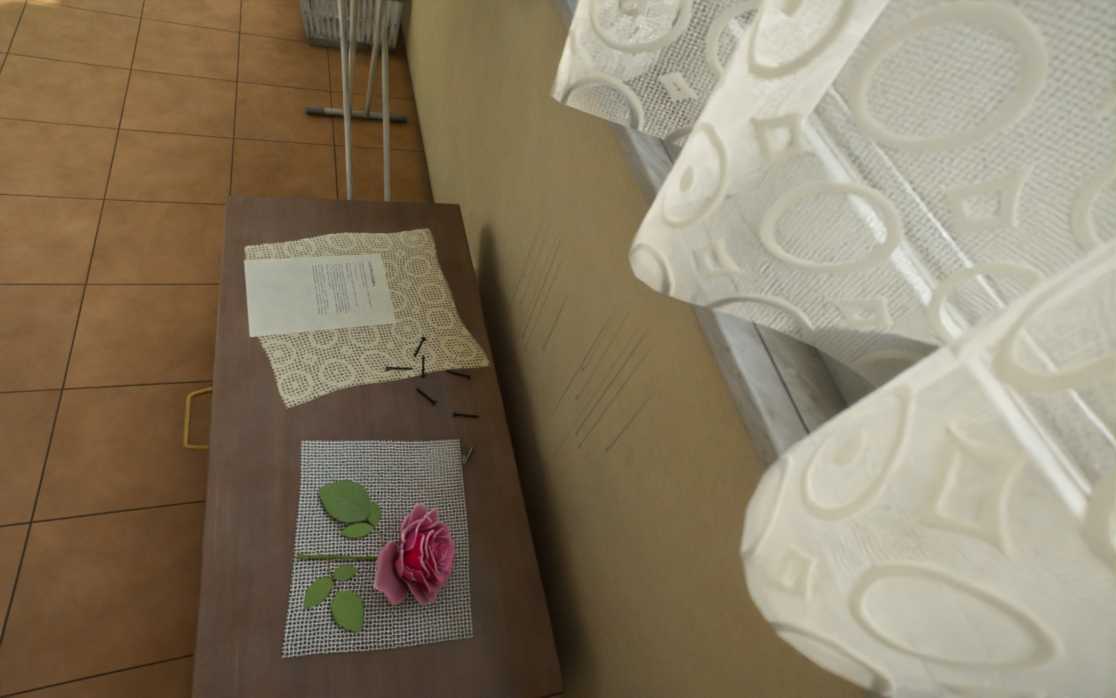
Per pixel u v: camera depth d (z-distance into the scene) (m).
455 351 1.029
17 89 1.691
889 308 0.392
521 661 0.781
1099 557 0.163
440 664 0.754
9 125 1.614
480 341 1.056
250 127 1.858
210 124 1.819
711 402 0.539
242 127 1.849
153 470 1.224
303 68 2.093
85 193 1.558
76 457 1.199
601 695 0.815
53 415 1.233
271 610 0.738
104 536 1.136
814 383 0.456
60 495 1.155
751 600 0.498
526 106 0.983
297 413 0.890
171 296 1.457
